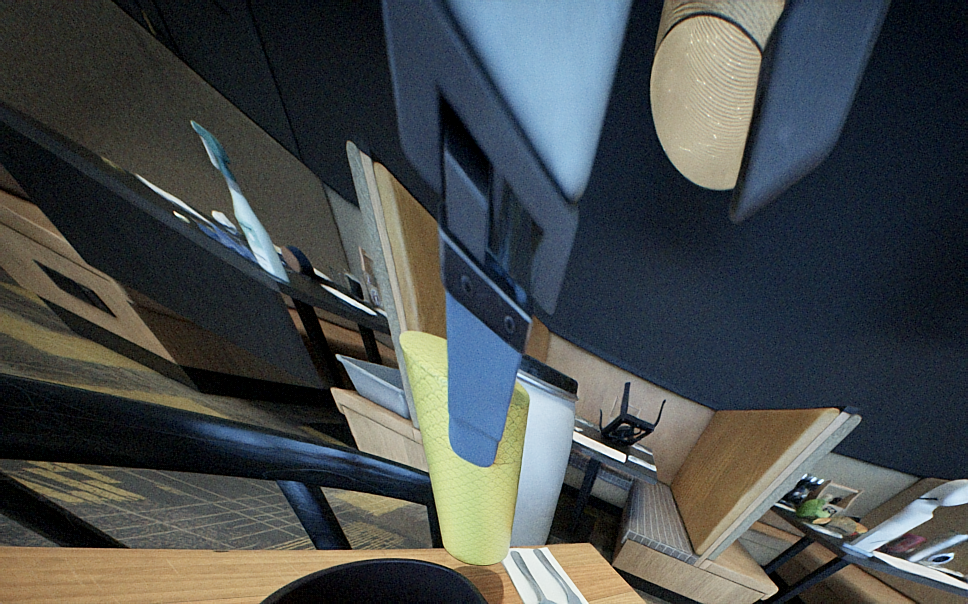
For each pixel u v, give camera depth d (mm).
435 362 138
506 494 201
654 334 2238
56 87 1565
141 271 1344
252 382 1873
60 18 1566
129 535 967
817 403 2285
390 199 988
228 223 1546
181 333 1626
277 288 1232
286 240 2154
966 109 1670
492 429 133
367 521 1382
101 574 208
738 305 2068
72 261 1473
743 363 2225
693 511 1773
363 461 453
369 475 468
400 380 1717
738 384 2301
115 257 1345
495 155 78
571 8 67
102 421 341
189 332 1643
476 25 68
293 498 450
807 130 89
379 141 2146
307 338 2004
